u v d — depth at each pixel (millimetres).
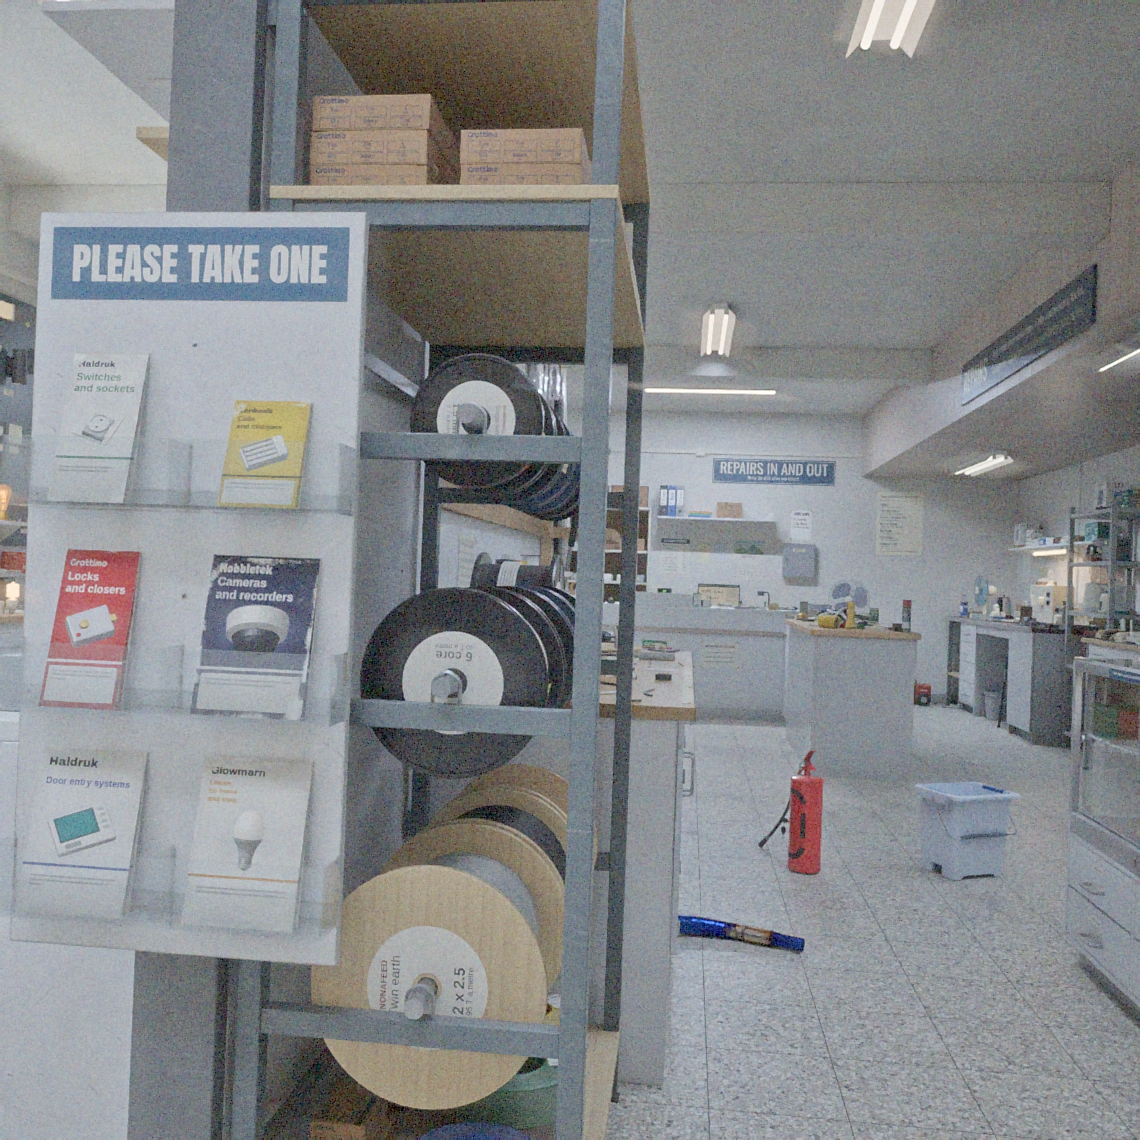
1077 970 3204
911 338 7372
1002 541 10569
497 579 2511
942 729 8592
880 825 5051
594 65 1701
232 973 1451
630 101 1825
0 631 4180
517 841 1729
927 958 3259
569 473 1865
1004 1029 2752
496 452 1424
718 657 8760
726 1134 2178
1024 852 4632
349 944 1489
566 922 1400
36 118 4213
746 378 7911
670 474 10938
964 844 4139
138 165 4675
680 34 3377
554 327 2156
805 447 10792
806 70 3582
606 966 2301
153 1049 1428
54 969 1551
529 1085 1776
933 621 10630
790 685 7609
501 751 1468
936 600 10630
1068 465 9173
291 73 1458
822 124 3998
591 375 1407
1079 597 8851
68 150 4533
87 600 1408
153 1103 1427
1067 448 8105
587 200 1415
